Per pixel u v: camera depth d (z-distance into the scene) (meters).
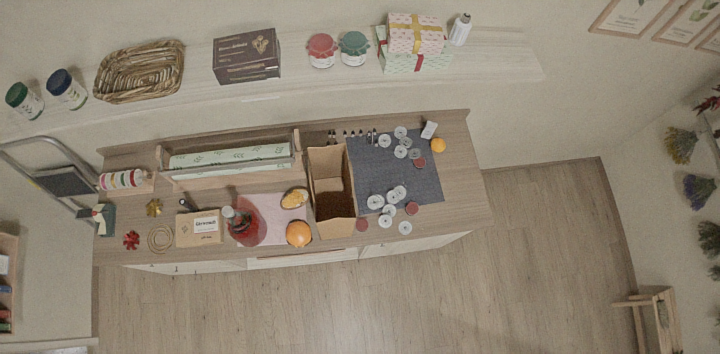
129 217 1.280
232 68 0.770
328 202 1.350
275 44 0.788
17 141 1.087
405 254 2.178
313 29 0.916
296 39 0.898
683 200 1.645
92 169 1.507
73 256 1.766
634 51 1.104
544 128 1.785
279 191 1.359
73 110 0.787
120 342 1.839
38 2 0.583
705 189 1.386
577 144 2.116
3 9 0.549
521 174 2.431
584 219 2.319
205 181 1.343
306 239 1.246
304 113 1.352
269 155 1.247
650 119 1.822
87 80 0.830
